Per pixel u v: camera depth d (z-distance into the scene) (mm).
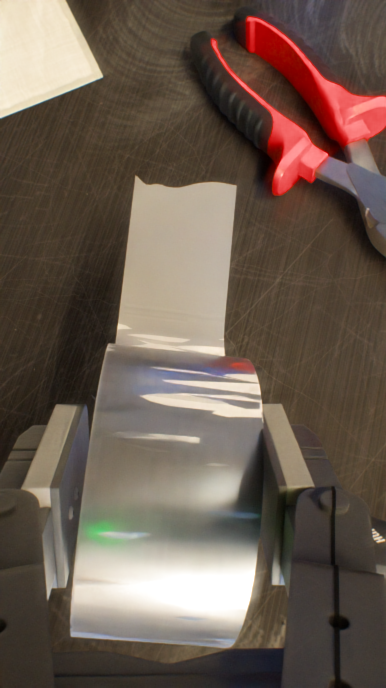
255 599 245
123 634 129
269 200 306
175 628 126
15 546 89
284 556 109
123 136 327
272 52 324
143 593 120
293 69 317
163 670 71
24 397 282
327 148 313
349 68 328
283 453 117
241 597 121
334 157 311
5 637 67
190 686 68
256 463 122
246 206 306
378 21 337
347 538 91
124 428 122
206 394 130
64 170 323
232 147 318
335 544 90
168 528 117
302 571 77
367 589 74
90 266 302
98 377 282
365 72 326
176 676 70
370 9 340
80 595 120
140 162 320
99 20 355
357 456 260
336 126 296
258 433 125
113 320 291
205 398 129
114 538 117
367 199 278
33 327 294
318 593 74
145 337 194
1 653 65
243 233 301
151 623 125
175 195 204
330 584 75
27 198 319
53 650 246
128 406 125
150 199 203
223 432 124
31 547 89
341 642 67
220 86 306
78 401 279
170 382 131
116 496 117
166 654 242
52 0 362
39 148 329
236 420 126
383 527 102
